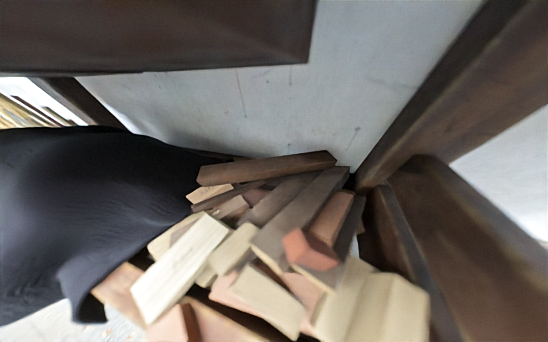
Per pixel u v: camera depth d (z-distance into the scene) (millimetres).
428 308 162
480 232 137
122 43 75
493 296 118
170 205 286
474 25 164
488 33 145
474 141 213
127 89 530
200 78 400
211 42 78
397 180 283
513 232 128
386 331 115
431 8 200
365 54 257
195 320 182
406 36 227
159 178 278
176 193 310
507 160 321
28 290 205
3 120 1004
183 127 610
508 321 107
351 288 181
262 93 377
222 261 184
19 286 195
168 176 294
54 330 354
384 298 136
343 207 247
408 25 218
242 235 214
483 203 156
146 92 511
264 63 211
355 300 171
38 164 188
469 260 139
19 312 212
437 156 245
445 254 161
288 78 329
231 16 57
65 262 234
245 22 66
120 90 547
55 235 204
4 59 110
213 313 188
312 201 255
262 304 171
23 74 283
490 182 375
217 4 50
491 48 144
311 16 168
